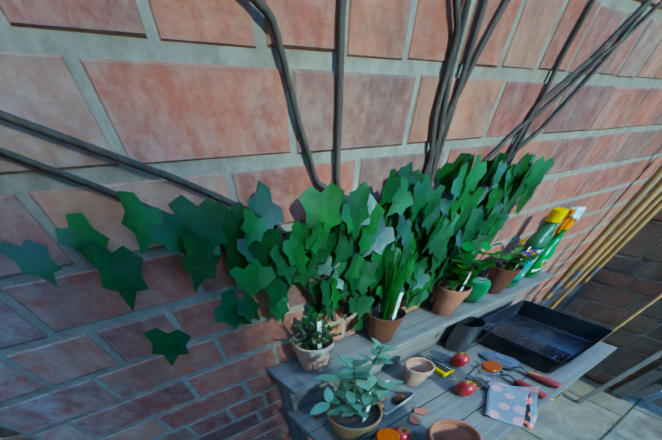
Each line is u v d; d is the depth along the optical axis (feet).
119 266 0.963
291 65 0.892
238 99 0.879
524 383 2.640
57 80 0.678
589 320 6.032
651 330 5.421
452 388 2.711
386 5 0.903
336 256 1.458
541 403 2.576
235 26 0.766
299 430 3.046
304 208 1.180
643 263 4.939
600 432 5.660
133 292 1.043
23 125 0.684
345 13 0.843
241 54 0.815
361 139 1.179
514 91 1.418
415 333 2.368
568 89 1.606
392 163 1.348
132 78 0.737
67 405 1.375
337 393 1.766
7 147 0.711
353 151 1.207
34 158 0.748
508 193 1.854
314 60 0.913
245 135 0.958
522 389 2.626
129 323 1.237
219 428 2.358
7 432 4.844
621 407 6.127
